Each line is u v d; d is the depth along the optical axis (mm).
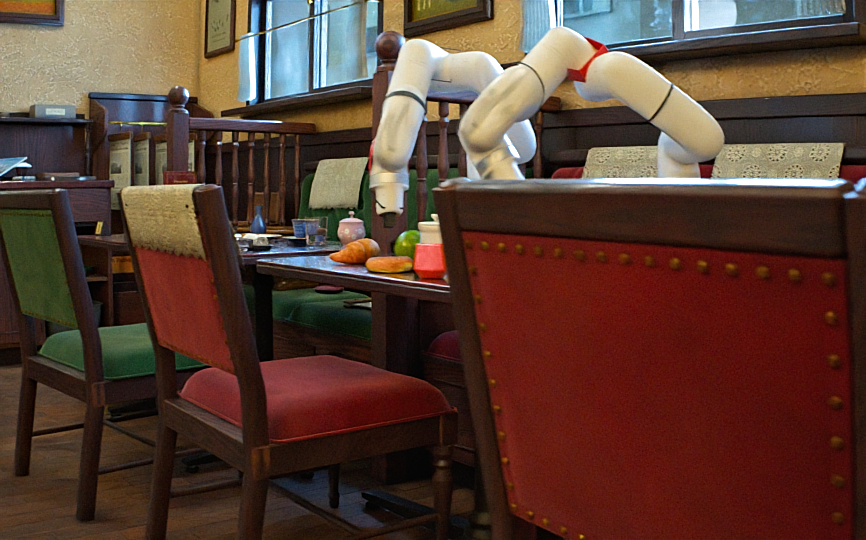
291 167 4049
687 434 648
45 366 2225
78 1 4337
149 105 4623
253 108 4061
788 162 2045
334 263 1922
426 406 1789
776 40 2019
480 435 895
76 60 4368
